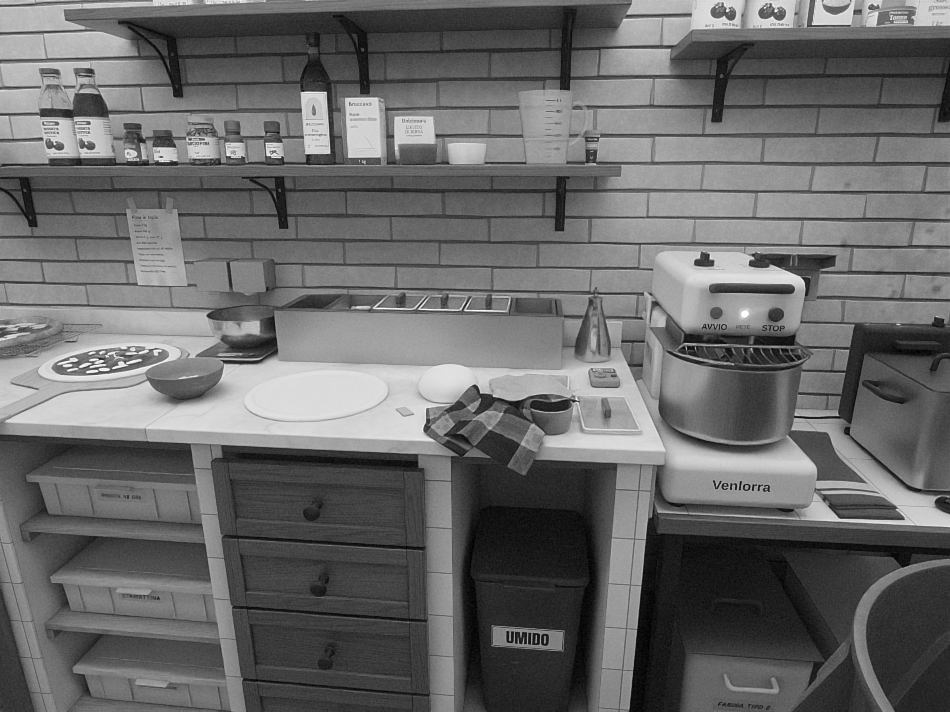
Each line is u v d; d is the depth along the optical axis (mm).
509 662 1395
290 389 1291
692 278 1113
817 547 1133
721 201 1504
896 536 1083
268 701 1312
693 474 1103
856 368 1416
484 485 1781
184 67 1544
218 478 1153
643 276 1576
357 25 1390
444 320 1430
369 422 1139
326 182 1589
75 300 1761
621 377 1386
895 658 940
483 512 1553
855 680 793
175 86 1540
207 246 1672
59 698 1426
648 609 1854
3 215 1709
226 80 1540
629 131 1479
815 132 1441
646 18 1410
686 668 1339
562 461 1099
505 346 1433
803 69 1403
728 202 1503
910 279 1511
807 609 1503
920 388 1173
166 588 1345
